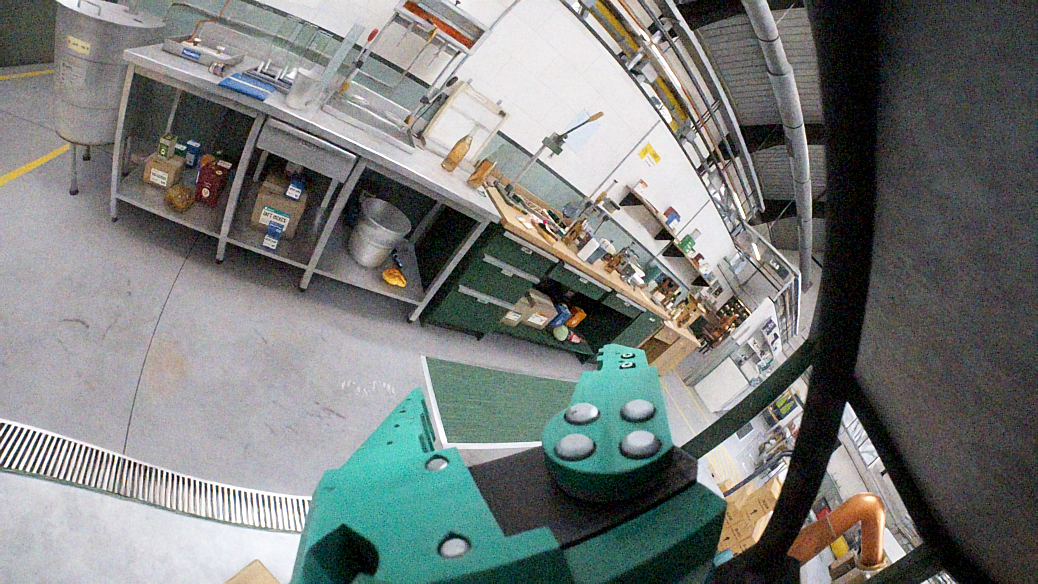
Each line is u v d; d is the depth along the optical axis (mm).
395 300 2053
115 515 61
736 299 13706
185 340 875
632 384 65
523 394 2221
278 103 928
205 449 701
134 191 774
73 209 513
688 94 2342
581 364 3155
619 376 69
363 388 1431
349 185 1292
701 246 3763
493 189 2000
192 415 735
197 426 727
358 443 1207
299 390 1180
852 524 716
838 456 7905
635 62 1976
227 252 1307
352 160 1177
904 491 162
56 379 292
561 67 1836
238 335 1108
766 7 2427
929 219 55
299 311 1458
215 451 729
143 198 815
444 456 56
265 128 948
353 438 1208
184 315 927
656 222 3169
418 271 2123
